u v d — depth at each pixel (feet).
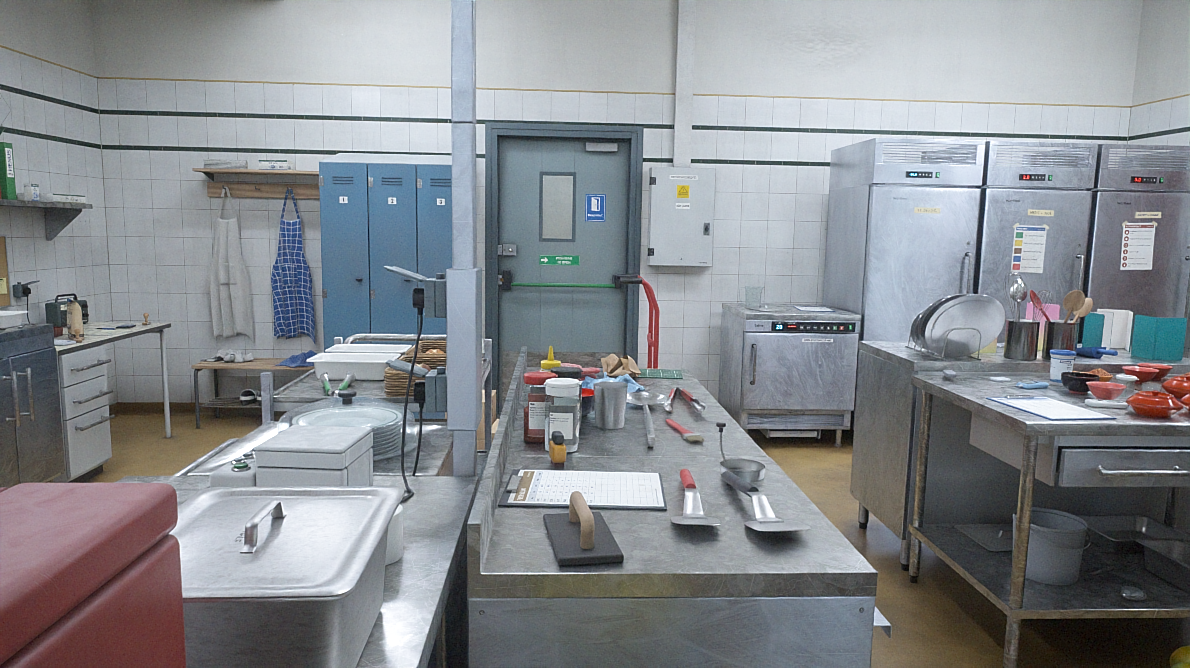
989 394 9.287
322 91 18.398
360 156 17.893
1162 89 18.436
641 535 4.530
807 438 18.143
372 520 3.133
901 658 8.785
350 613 2.775
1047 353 10.910
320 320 19.106
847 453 16.964
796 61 18.875
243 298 18.810
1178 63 17.968
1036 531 8.886
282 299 18.833
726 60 18.790
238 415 19.249
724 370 18.778
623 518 4.792
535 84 18.643
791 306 18.529
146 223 18.597
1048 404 8.708
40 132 16.164
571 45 18.565
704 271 19.418
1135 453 7.938
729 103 18.903
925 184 16.980
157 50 18.119
